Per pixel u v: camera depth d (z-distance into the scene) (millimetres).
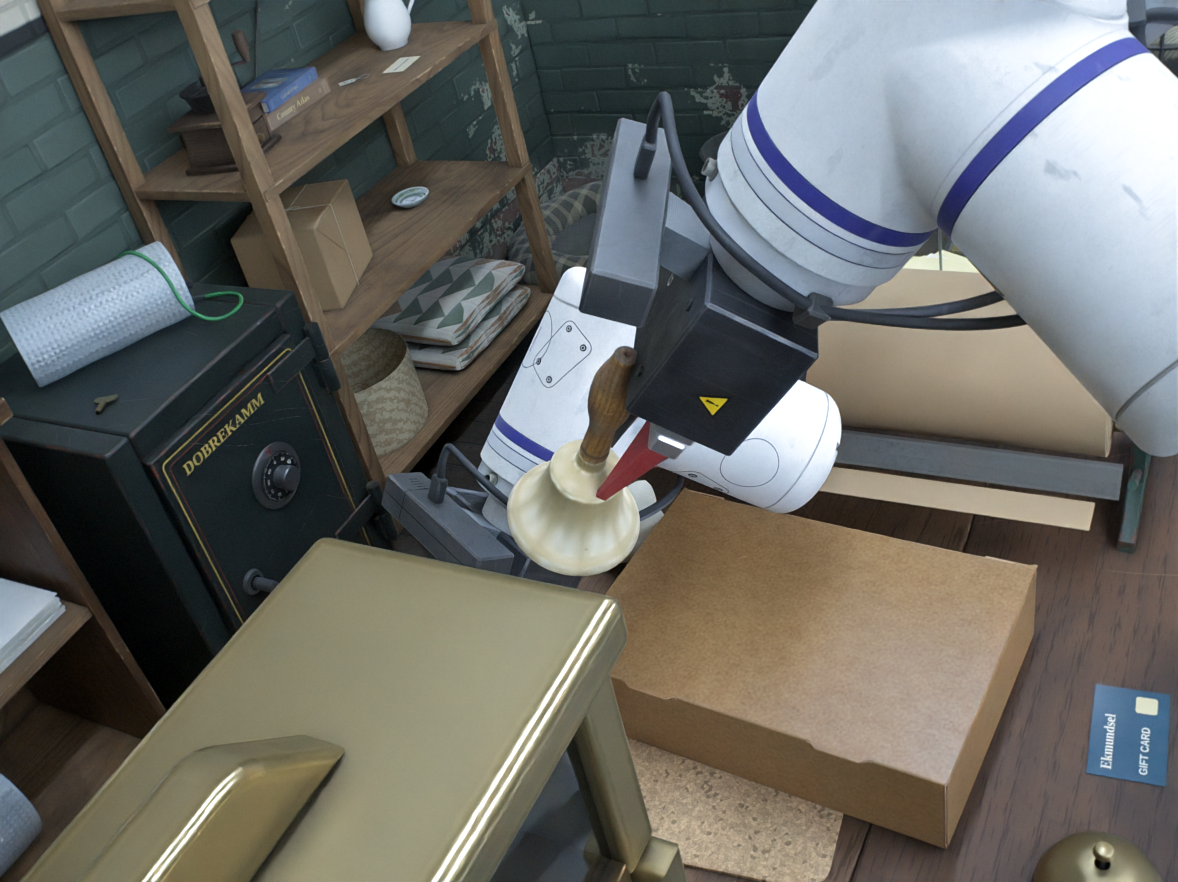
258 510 2128
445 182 3009
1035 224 416
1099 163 401
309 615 366
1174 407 401
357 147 3024
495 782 300
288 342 2141
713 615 936
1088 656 923
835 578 940
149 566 1989
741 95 3454
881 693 840
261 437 2111
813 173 476
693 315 536
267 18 2688
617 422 627
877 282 518
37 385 2071
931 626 879
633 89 3610
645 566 998
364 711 329
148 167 2451
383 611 360
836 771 826
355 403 2520
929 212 467
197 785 279
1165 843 785
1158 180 394
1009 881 789
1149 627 932
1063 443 990
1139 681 894
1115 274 401
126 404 1945
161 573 1984
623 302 515
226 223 2664
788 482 855
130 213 2425
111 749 2204
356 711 329
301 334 2186
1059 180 407
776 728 836
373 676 339
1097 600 966
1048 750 864
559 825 399
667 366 556
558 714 318
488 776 302
